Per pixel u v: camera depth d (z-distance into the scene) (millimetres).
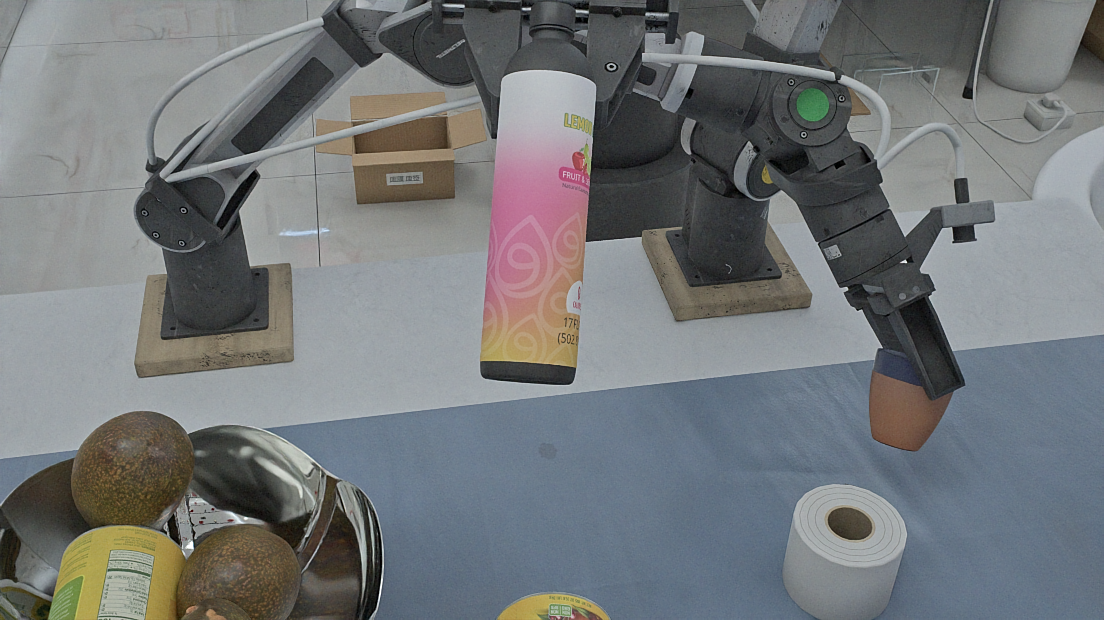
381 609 808
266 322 1027
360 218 2586
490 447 936
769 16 995
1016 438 954
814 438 950
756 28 1006
